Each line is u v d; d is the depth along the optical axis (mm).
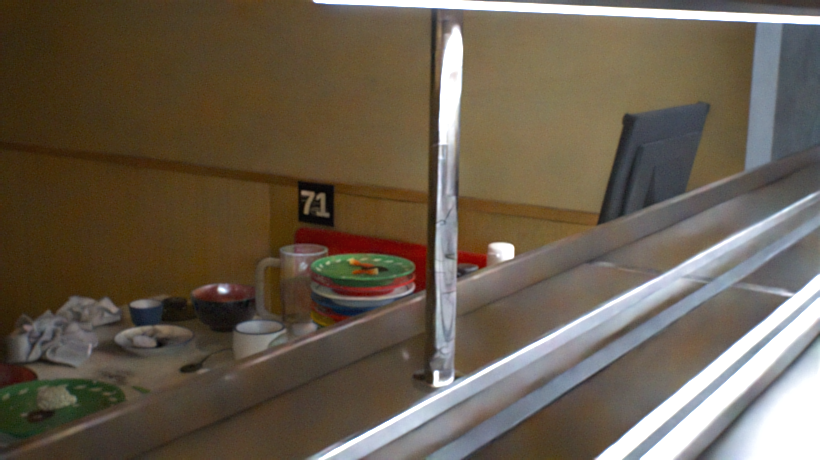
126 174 2470
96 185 2538
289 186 2181
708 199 958
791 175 1196
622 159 1124
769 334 532
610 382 492
